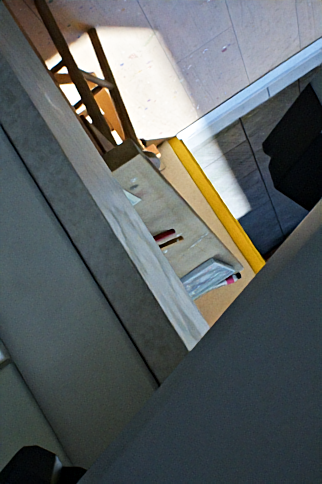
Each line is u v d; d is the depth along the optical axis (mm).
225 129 3808
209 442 52
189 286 2204
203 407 55
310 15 3174
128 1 2350
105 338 403
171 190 1382
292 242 58
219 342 58
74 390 402
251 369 52
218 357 57
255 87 3521
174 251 1786
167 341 394
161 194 1370
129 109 3013
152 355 395
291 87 3799
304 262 53
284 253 58
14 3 2060
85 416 399
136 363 398
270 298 55
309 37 3371
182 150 3502
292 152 94
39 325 410
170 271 531
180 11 2572
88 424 398
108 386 399
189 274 2077
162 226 1551
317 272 51
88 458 396
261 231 6446
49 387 405
